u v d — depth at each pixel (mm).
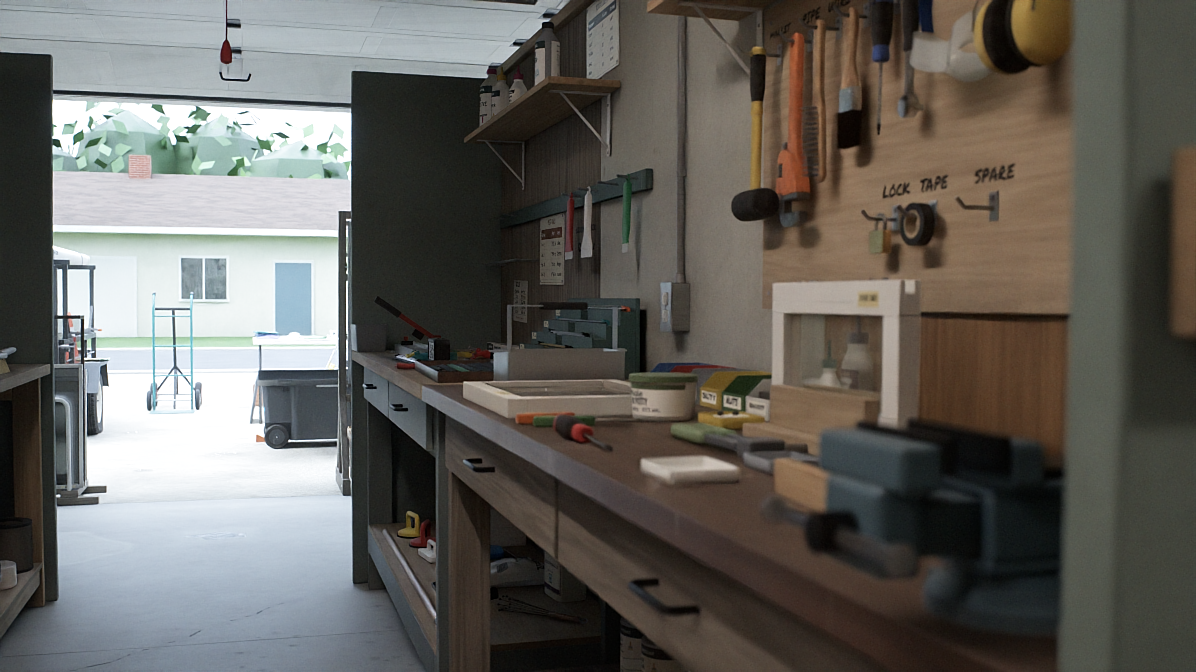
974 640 645
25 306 3950
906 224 1630
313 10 4483
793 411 1552
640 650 2504
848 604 745
